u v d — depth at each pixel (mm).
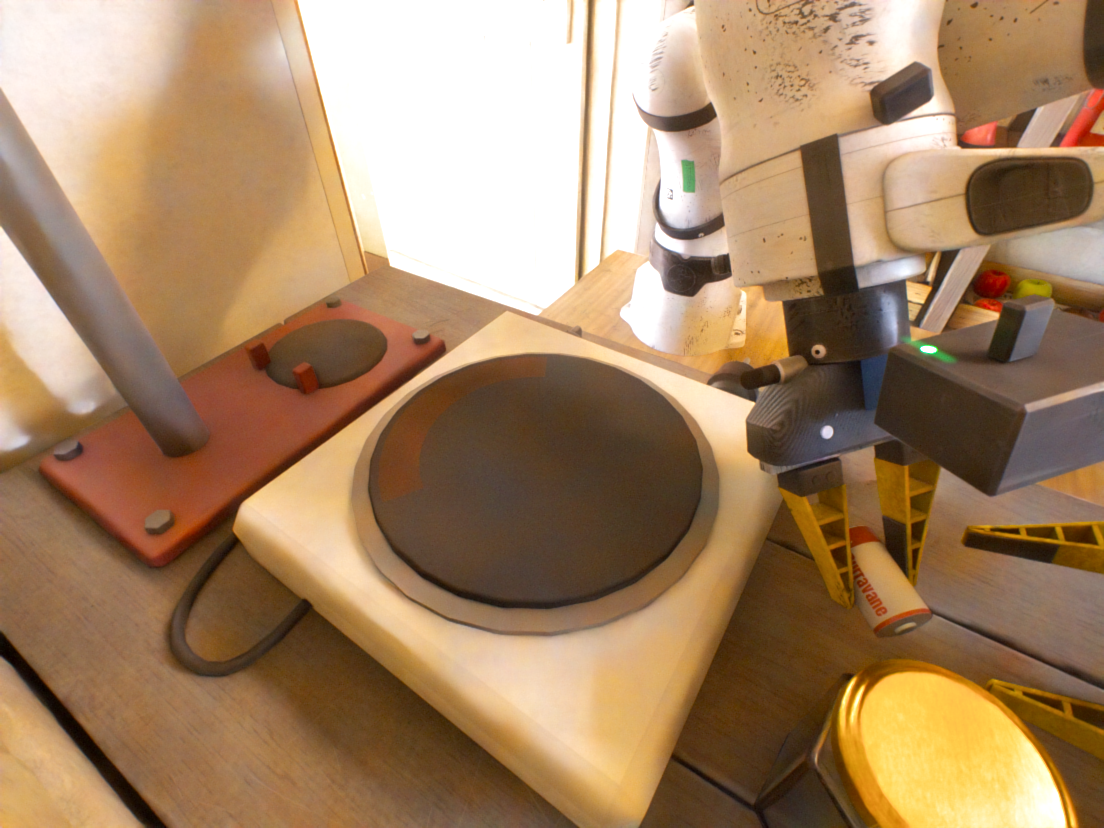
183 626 297
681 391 358
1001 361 161
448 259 1824
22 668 324
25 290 394
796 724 263
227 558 334
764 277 218
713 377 417
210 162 470
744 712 268
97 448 380
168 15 409
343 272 635
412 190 1740
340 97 1888
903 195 185
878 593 248
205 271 499
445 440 308
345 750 255
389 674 281
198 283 498
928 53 189
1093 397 145
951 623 302
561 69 1217
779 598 313
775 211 206
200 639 296
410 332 490
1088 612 306
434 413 325
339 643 294
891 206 187
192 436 372
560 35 1155
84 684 278
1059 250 1298
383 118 1639
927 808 157
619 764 198
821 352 226
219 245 502
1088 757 253
